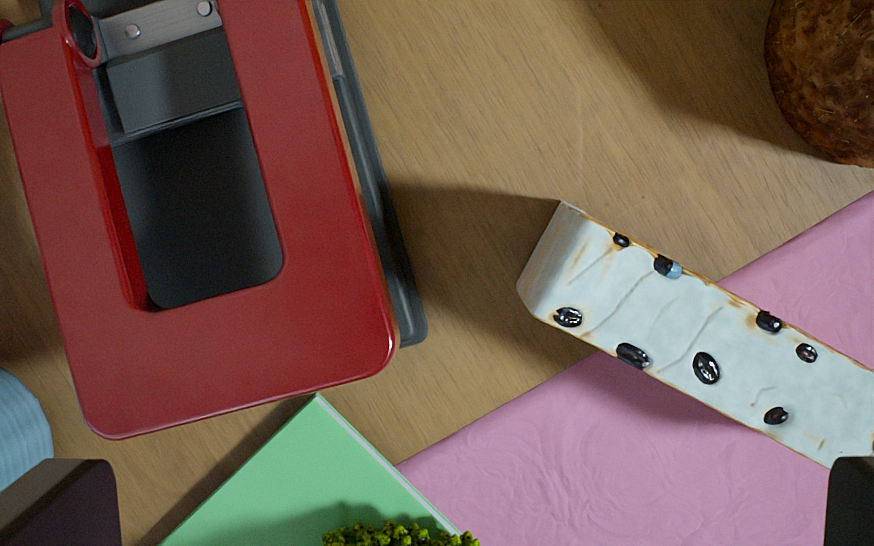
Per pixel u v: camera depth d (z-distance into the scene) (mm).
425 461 367
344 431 357
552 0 340
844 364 282
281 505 362
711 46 339
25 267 365
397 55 346
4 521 82
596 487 364
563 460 364
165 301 349
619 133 345
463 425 364
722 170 345
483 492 367
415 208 353
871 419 284
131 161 342
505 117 347
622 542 367
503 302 356
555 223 306
